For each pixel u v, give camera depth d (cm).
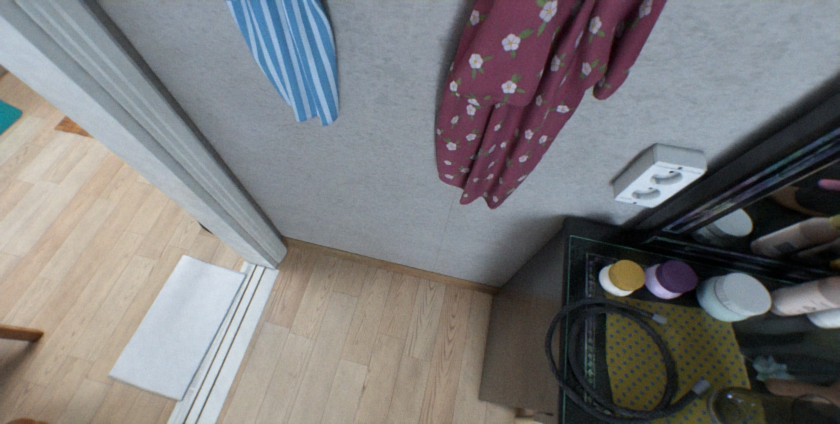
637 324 64.6
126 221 154.2
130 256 146.5
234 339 130.8
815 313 63.7
